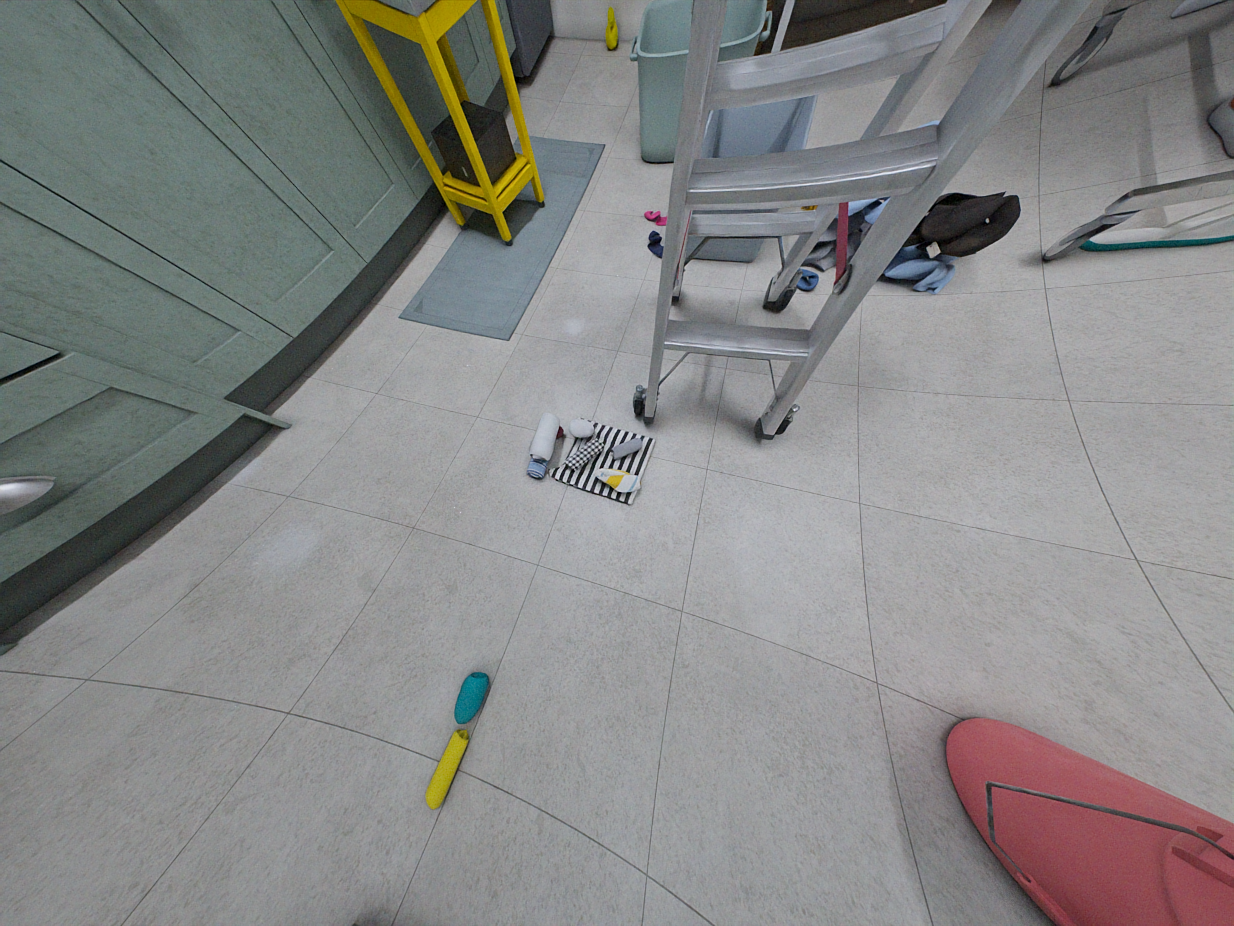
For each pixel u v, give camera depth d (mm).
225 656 772
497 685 691
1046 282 1027
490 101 1705
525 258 1324
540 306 1208
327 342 1170
